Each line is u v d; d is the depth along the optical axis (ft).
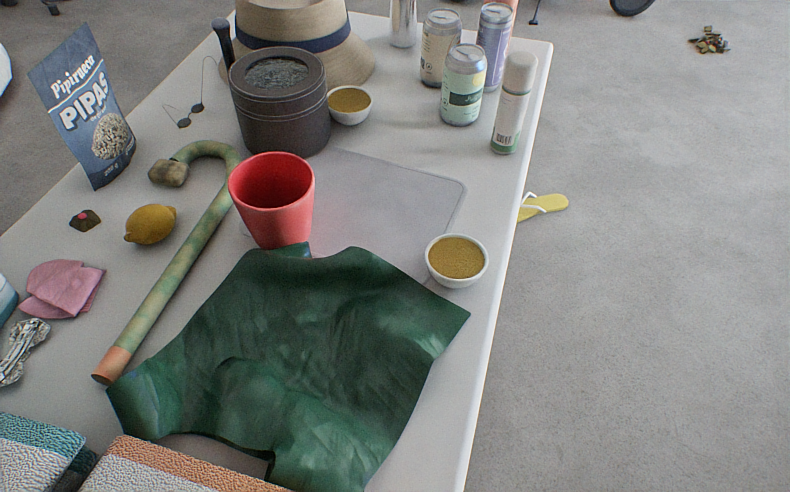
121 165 2.702
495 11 2.908
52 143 6.684
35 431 1.633
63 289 2.207
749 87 7.603
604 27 8.670
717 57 8.100
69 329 2.135
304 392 1.951
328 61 3.108
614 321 5.121
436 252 2.265
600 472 4.232
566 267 5.533
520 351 4.899
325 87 2.676
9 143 6.666
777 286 5.411
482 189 2.675
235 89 2.542
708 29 8.522
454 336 2.114
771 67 7.908
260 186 2.407
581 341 4.976
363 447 1.773
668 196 6.215
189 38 8.317
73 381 1.995
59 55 2.298
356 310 2.146
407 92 3.202
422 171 2.749
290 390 1.941
